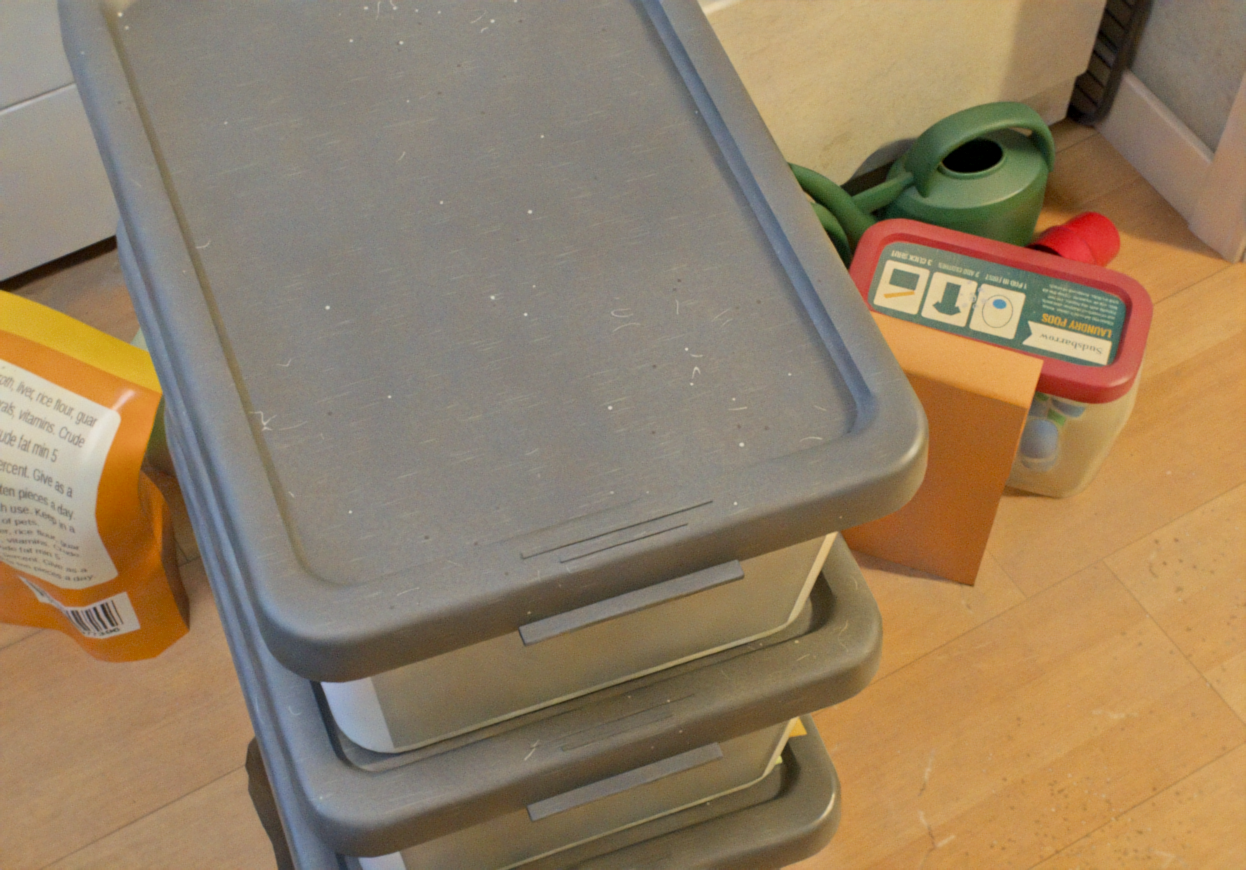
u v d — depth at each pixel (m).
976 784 1.788
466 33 1.114
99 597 1.743
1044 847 1.759
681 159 1.071
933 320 1.844
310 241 1.035
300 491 0.955
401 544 0.941
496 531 0.946
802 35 1.805
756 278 1.030
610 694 1.100
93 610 1.754
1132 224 2.131
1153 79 2.106
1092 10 2.020
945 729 1.816
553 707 1.095
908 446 0.966
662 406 0.987
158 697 1.812
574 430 0.978
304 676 0.926
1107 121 2.177
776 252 1.039
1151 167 2.146
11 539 1.690
